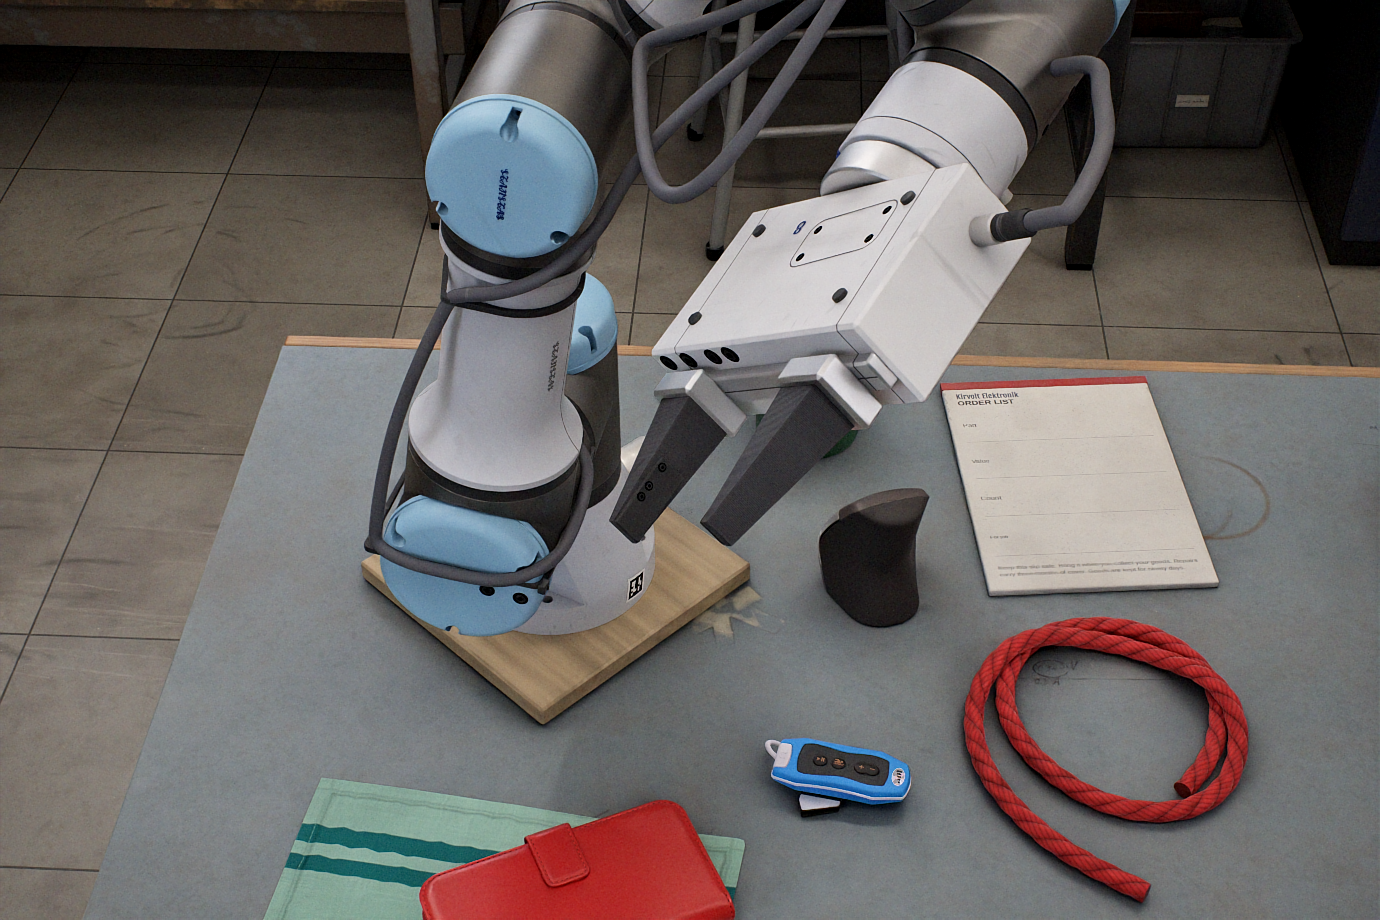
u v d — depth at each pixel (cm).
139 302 274.1
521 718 114.9
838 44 328.8
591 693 116.4
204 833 108.6
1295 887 105.5
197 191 295.5
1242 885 105.6
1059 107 76.5
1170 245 283.5
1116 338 266.7
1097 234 274.2
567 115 83.4
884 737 113.7
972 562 124.8
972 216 67.7
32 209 292.0
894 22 291.7
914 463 132.1
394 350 141.9
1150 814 108.1
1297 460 132.2
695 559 122.9
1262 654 118.6
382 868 106.6
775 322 69.7
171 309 272.8
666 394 74.2
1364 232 273.3
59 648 223.4
